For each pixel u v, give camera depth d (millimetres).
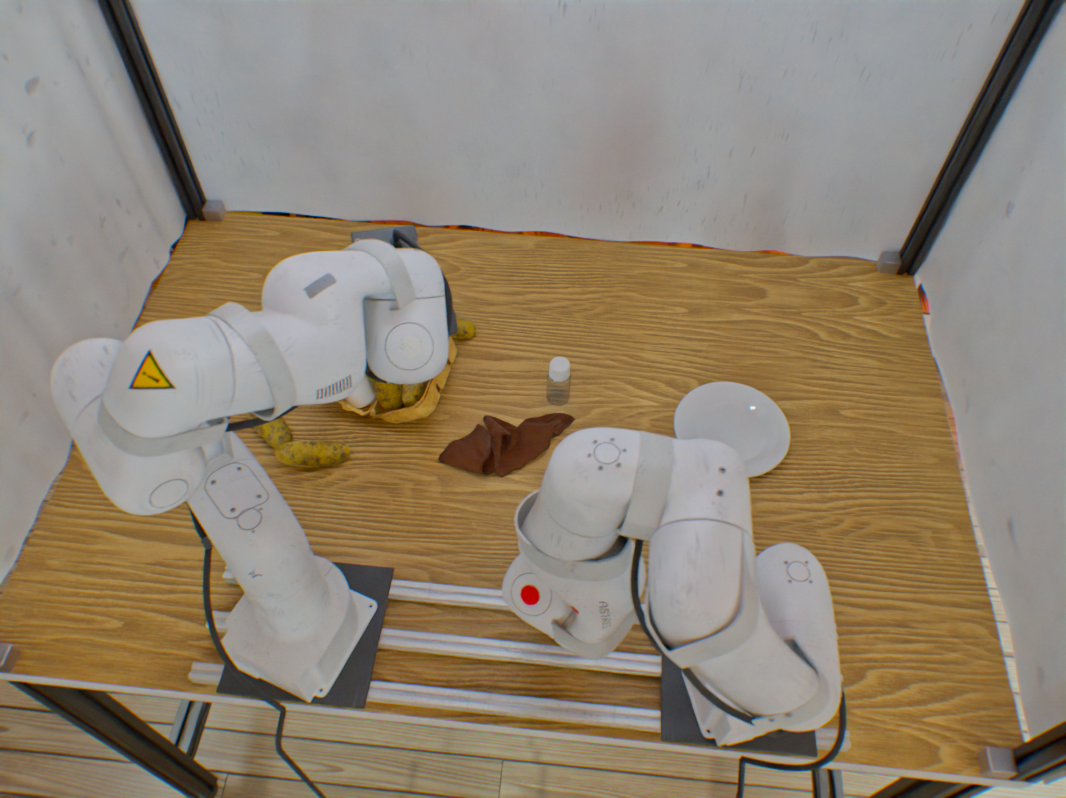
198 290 1408
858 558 1129
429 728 1810
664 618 612
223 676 1001
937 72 1180
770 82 1212
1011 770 947
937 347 1329
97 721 1243
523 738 1800
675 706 985
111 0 1178
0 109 1013
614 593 736
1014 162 1158
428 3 1179
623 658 1025
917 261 1415
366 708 1006
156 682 1022
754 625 606
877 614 1082
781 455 1204
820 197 1367
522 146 1355
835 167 1318
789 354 1338
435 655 1045
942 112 1225
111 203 1277
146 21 1235
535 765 1768
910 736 993
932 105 1220
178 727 1594
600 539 693
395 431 1243
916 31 1137
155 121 1342
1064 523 967
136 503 640
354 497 1177
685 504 641
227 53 1273
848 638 1063
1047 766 905
